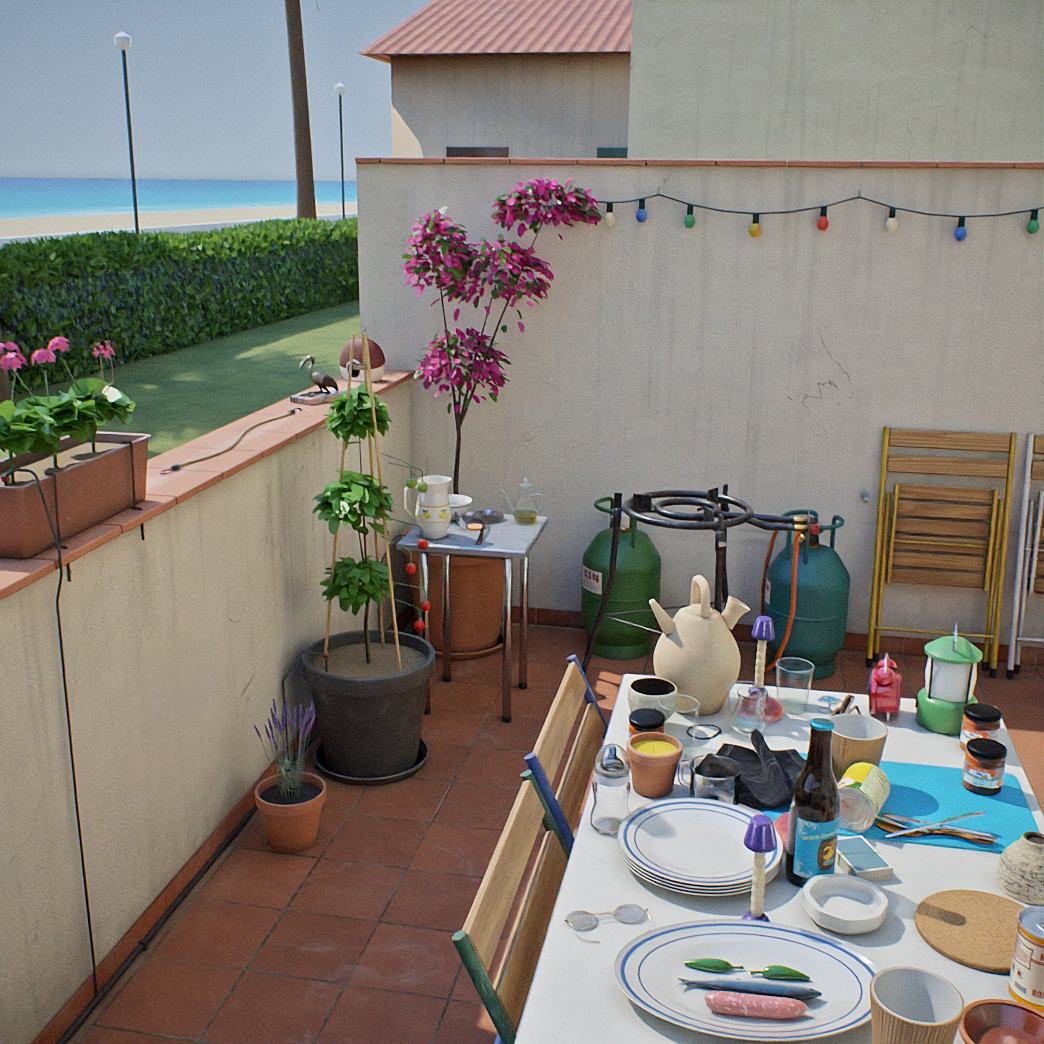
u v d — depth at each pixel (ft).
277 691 11.632
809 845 5.693
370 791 11.552
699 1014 4.847
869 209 13.754
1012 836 6.227
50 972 7.998
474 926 5.058
